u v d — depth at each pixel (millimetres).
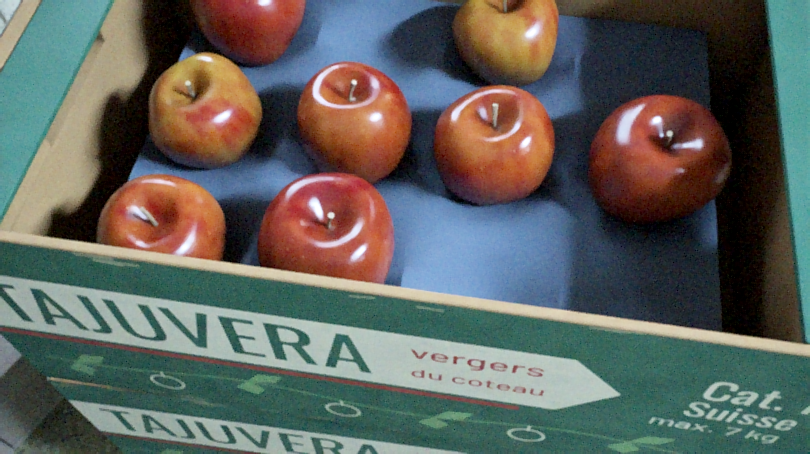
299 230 416
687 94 540
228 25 519
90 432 896
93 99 526
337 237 415
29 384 794
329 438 554
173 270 362
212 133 471
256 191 492
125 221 426
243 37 526
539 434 470
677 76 552
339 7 578
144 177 436
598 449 476
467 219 483
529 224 479
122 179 584
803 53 427
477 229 478
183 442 616
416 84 538
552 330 352
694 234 474
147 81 603
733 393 377
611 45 564
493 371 401
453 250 475
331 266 406
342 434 542
